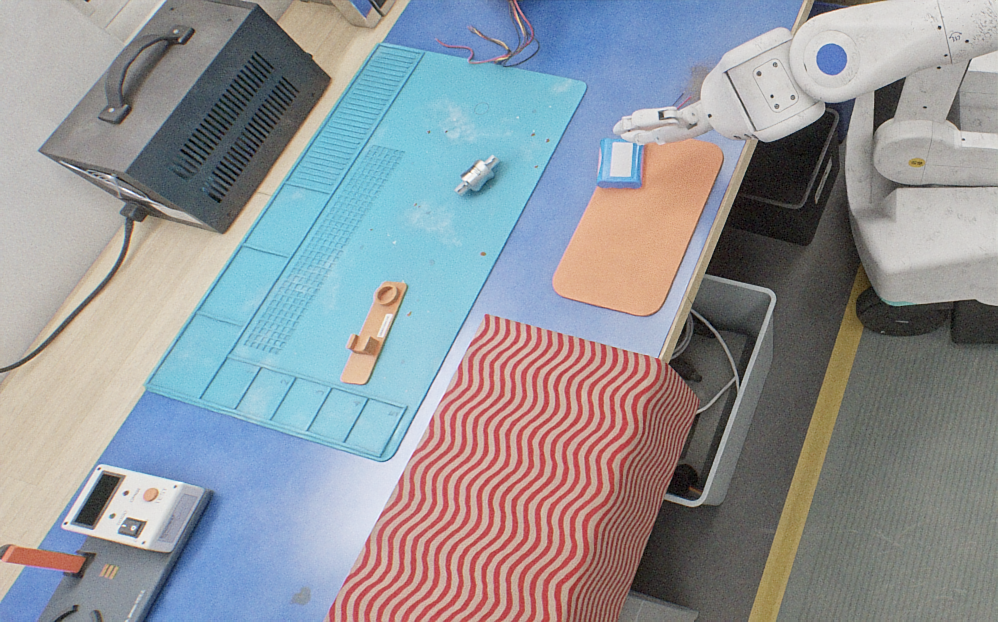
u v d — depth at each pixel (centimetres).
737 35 117.4
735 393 164.1
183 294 104.6
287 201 109.5
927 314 163.3
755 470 165.3
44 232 102.1
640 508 97.4
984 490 160.0
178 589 87.6
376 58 120.0
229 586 87.4
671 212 104.2
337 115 115.4
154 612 86.7
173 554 88.0
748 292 156.3
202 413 96.7
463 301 100.6
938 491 160.5
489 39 120.0
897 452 164.5
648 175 107.0
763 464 165.7
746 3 120.1
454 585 85.7
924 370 171.9
